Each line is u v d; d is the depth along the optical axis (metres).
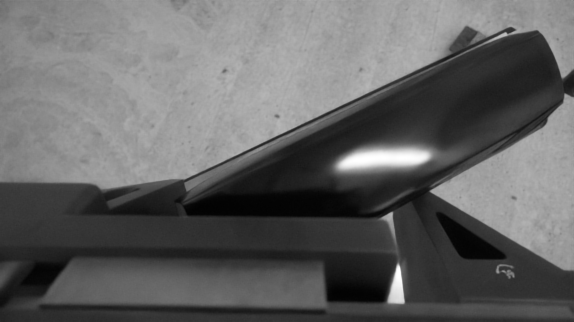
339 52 0.493
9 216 0.053
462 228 0.086
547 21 0.527
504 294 0.068
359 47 0.497
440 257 0.076
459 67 0.092
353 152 0.080
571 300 0.066
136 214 0.075
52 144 0.435
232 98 0.464
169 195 0.095
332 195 0.080
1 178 0.419
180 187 0.104
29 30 0.480
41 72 0.462
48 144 0.435
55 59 0.469
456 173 0.092
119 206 0.068
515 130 0.097
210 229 0.050
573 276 0.071
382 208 0.084
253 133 0.451
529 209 0.440
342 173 0.080
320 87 0.475
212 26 0.495
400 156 0.083
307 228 0.050
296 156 0.079
